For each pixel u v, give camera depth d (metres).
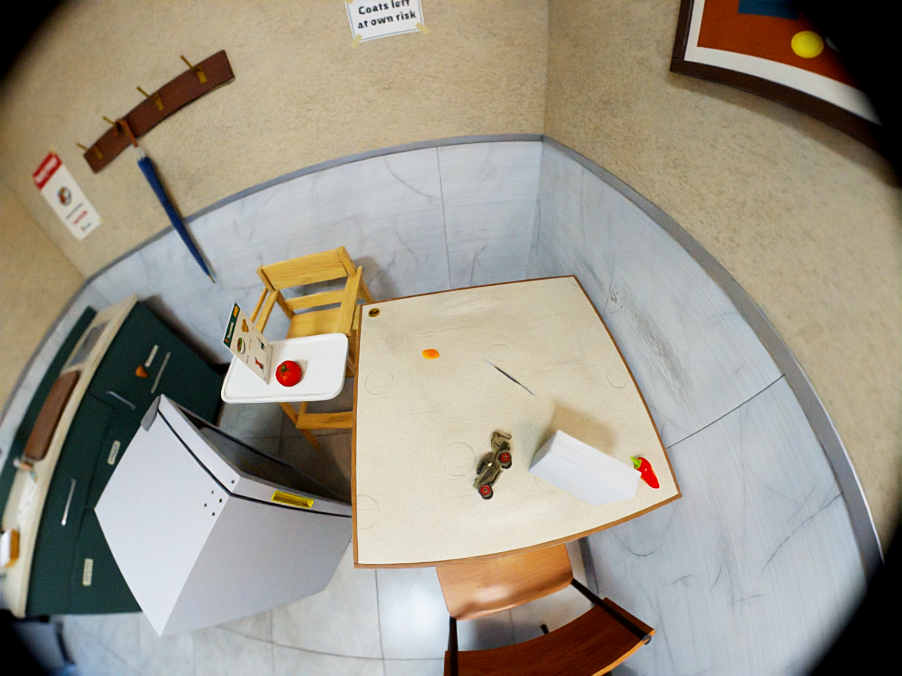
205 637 0.693
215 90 0.511
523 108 0.702
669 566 0.399
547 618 0.746
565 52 0.470
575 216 0.751
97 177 0.546
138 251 0.874
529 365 0.649
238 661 0.643
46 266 0.605
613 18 0.273
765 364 0.234
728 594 0.218
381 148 0.792
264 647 0.711
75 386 0.596
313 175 0.838
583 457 0.360
